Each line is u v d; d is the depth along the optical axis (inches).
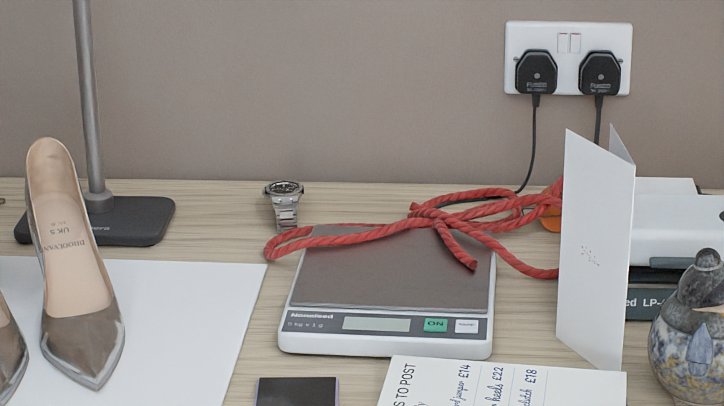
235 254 60.34
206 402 49.42
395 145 67.01
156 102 67.08
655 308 53.92
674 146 65.90
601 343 50.83
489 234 58.80
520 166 66.94
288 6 64.64
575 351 52.49
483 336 51.60
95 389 49.86
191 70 66.28
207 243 61.35
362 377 51.17
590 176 49.35
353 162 67.54
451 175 67.41
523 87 64.06
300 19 64.85
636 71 64.57
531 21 63.91
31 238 61.21
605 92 63.83
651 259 52.75
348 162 67.56
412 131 66.66
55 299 54.14
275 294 57.03
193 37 65.61
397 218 63.33
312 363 52.12
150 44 65.91
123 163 68.50
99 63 66.49
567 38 63.71
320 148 67.38
